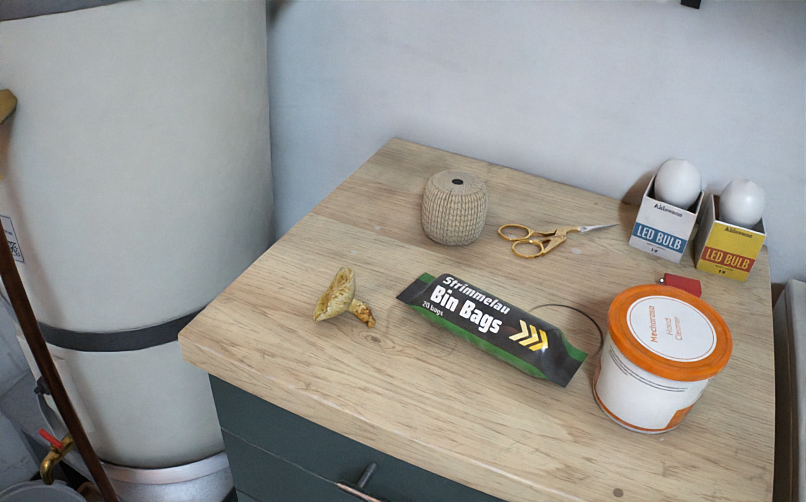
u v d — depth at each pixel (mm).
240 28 699
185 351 611
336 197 821
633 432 530
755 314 669
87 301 740
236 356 583
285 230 1192
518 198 845
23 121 589
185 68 645
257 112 801
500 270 715
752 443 516
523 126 872
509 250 747
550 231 774
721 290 704
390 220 785
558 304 670
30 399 1069
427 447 517
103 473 835
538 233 771
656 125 784
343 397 552
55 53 555
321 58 957
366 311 624
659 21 712
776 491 548
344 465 650
